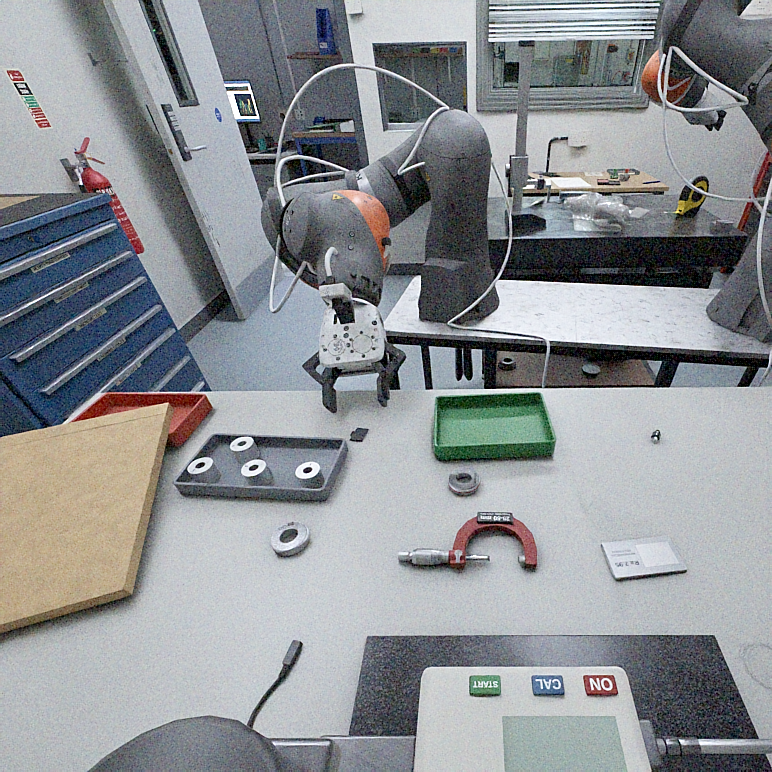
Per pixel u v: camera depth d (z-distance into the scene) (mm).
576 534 475
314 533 481
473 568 445
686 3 801
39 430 564
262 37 3861
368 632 395
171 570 447
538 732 217
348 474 551
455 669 241
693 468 552
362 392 693
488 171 923
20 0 1708
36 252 1215
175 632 397
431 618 404
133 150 2270
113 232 1476
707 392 681
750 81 825
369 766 213
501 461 566
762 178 2979
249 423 635
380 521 493
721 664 330
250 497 524
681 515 494
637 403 661
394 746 219
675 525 483
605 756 209
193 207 2422
